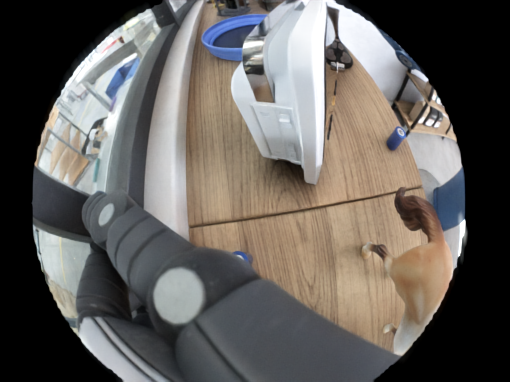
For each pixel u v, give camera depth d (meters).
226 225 0.211
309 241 0.195
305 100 0.088
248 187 0.217
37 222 0.055
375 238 0.184
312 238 0.195
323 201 0.202
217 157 0.231
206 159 0.233
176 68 0.250
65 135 1.233
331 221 0.196
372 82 0.231
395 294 0.162
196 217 0.217
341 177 0.205
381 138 0.208
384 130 0.210
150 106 0.222
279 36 0.119
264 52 0.084
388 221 0.185
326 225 0.196
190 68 0.282
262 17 0.282
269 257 0.197
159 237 0.052
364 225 0.189
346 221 0.193
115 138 0.192
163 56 0.250
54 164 1.168
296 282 0.187
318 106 0.093
